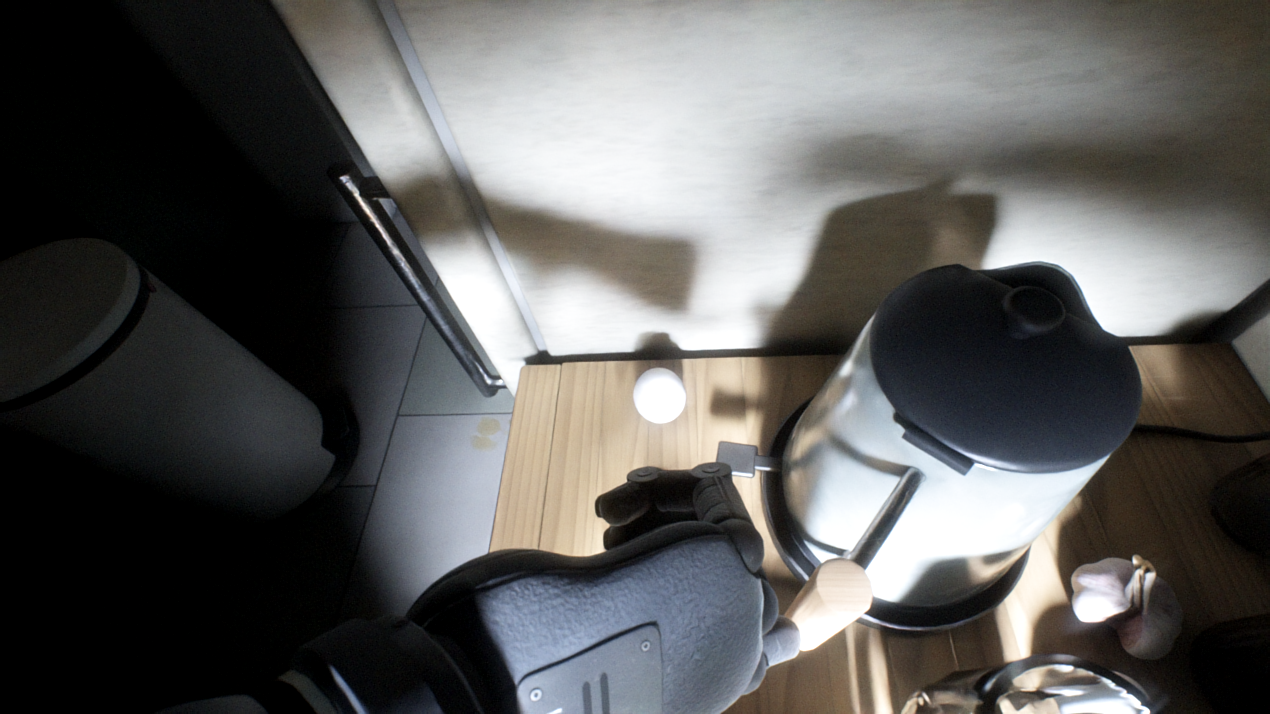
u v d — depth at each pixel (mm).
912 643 376
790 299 465
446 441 1518
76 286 961
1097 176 355
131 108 1474
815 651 379
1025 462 228
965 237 402
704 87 311
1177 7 271
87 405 956
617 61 299
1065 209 378
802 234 403
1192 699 346
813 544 371
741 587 170
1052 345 250
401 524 1402
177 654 1282
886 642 378
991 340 254
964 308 265
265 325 1809
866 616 367
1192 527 399
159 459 1109
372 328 1761
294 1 278
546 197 379
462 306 485
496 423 1533
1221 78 300
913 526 286
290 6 280
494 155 352
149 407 1032
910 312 269
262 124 1716
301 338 1766
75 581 1345
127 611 1347
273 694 134
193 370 1088
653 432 479
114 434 1019
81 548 1360
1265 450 424
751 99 316
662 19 281
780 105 319
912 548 300
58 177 1291
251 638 1286
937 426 239
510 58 299
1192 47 286
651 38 289
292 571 1363
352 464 1506
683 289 458
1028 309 240
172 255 1576
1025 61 294
